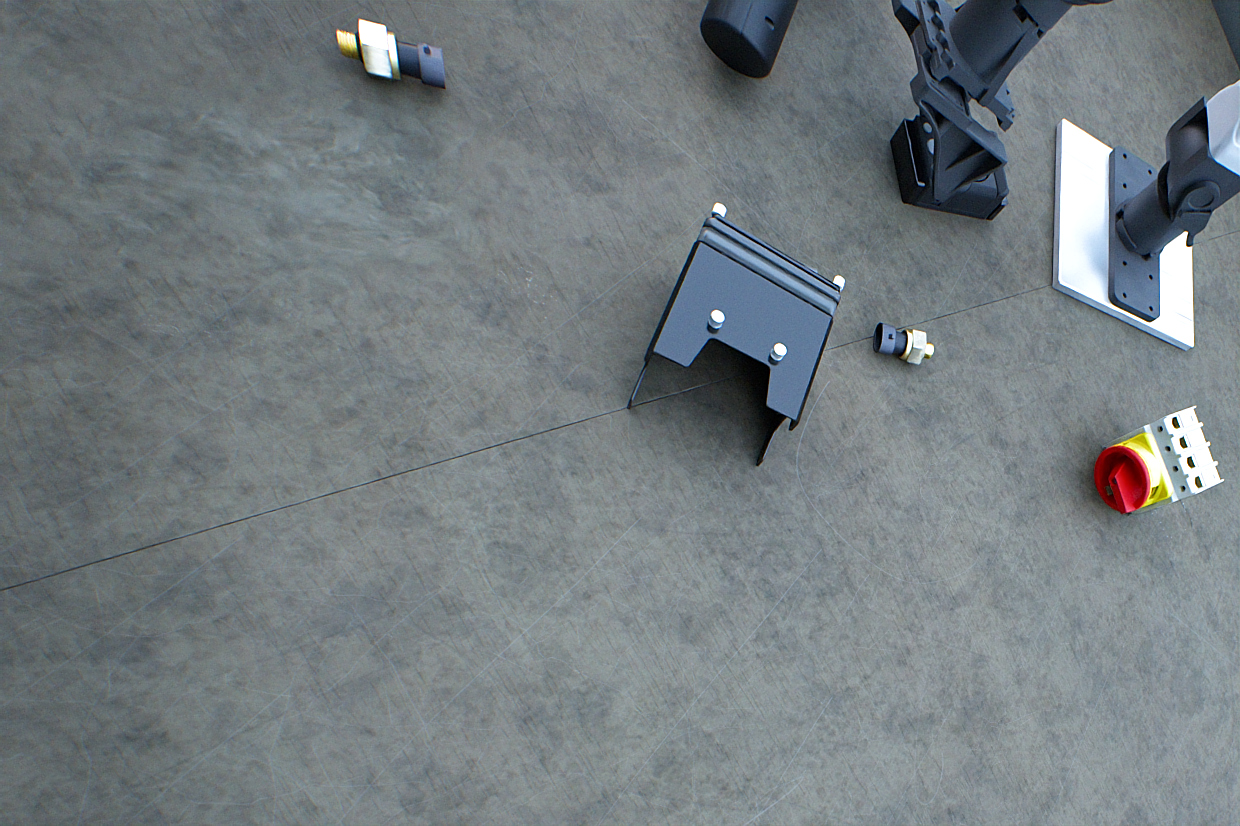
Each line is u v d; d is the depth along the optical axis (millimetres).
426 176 459
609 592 479
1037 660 663
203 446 384
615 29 540
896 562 599
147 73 395
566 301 492
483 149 479
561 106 510
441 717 421
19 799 333
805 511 563
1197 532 815
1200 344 872
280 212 416
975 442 663
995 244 715
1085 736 680
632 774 470
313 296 419
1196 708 769
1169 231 758
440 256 456
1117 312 785
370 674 406
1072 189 770
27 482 349
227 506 385
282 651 388
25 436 350
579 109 517
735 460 539
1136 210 763
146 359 377
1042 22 532
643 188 533
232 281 400
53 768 339
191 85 404
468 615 435
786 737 527
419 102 463
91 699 349
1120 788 694
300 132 427
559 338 486
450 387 448
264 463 396
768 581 538
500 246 475
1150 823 708
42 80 372
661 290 528
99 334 369
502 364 465
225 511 385
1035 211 753
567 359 487
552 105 507
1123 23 890
